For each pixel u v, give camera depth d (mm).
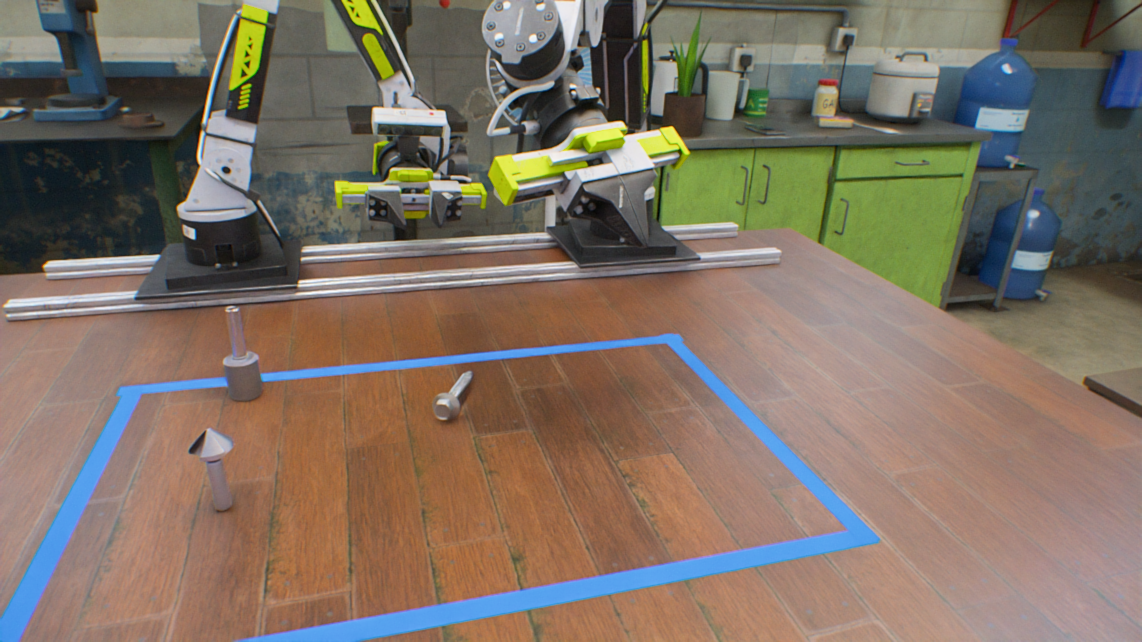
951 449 679
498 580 511
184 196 2415
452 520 567
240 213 928
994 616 494
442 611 483
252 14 847
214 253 927
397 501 585
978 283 3278
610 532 560
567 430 688
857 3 2840
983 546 558
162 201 1771
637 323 916
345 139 2492
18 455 623
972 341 899
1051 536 571
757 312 960
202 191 905
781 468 643
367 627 469
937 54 3037
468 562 526
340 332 865
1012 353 871
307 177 2505
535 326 898
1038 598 510
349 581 505
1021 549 556
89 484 591
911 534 568
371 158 2542
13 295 933
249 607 481
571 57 638
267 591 494
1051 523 585
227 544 534
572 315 932
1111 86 3327
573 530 561
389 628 469
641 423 703
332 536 546
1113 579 529
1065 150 3455
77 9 1846
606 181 593
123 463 618
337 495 590
